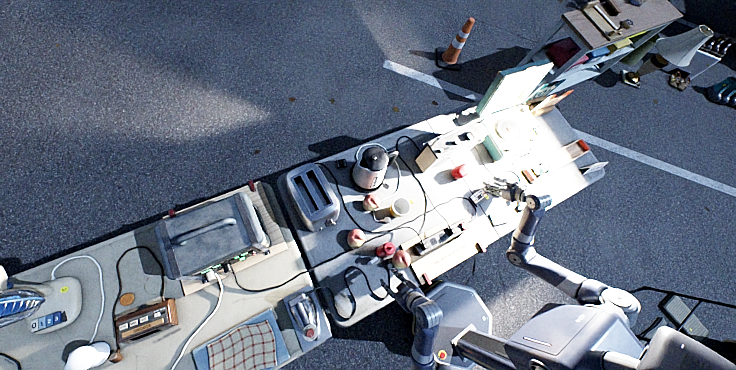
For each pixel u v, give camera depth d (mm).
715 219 2572
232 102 2185
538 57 2286
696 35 2495
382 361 1713
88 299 988
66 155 1842
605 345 750
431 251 1243
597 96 2914
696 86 3262
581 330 789
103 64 2121
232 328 1028
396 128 2352
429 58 2711
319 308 1093
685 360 565
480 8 3121
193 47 2309
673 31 3608
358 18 2748
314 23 2628
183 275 870
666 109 3022
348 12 2755
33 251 1622
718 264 2394
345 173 1326
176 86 2155
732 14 4031
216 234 922
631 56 3120
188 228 915
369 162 1122
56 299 938
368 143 1406
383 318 1802
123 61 2157
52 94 1973
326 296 1119
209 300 1047
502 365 1171
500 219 1363
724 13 4003
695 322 2142
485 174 1455
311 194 1064
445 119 1543
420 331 801
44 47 2091
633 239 2342
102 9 2296
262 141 2108
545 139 1491
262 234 961
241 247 921
